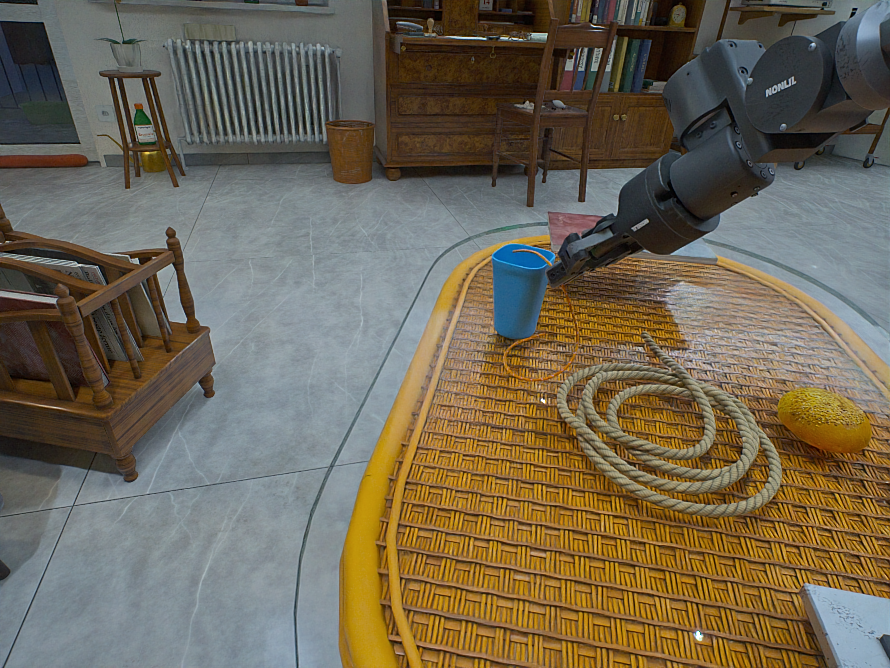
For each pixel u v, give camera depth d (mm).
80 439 1011
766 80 337
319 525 998
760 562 394
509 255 629
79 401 989
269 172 3188
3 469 1086
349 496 1061
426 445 485
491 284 801
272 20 2988
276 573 909
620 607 361
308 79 3182
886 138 4016
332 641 814
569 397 564
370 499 423
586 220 796
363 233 2353
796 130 331
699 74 400
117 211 2476
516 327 614
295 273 1962
